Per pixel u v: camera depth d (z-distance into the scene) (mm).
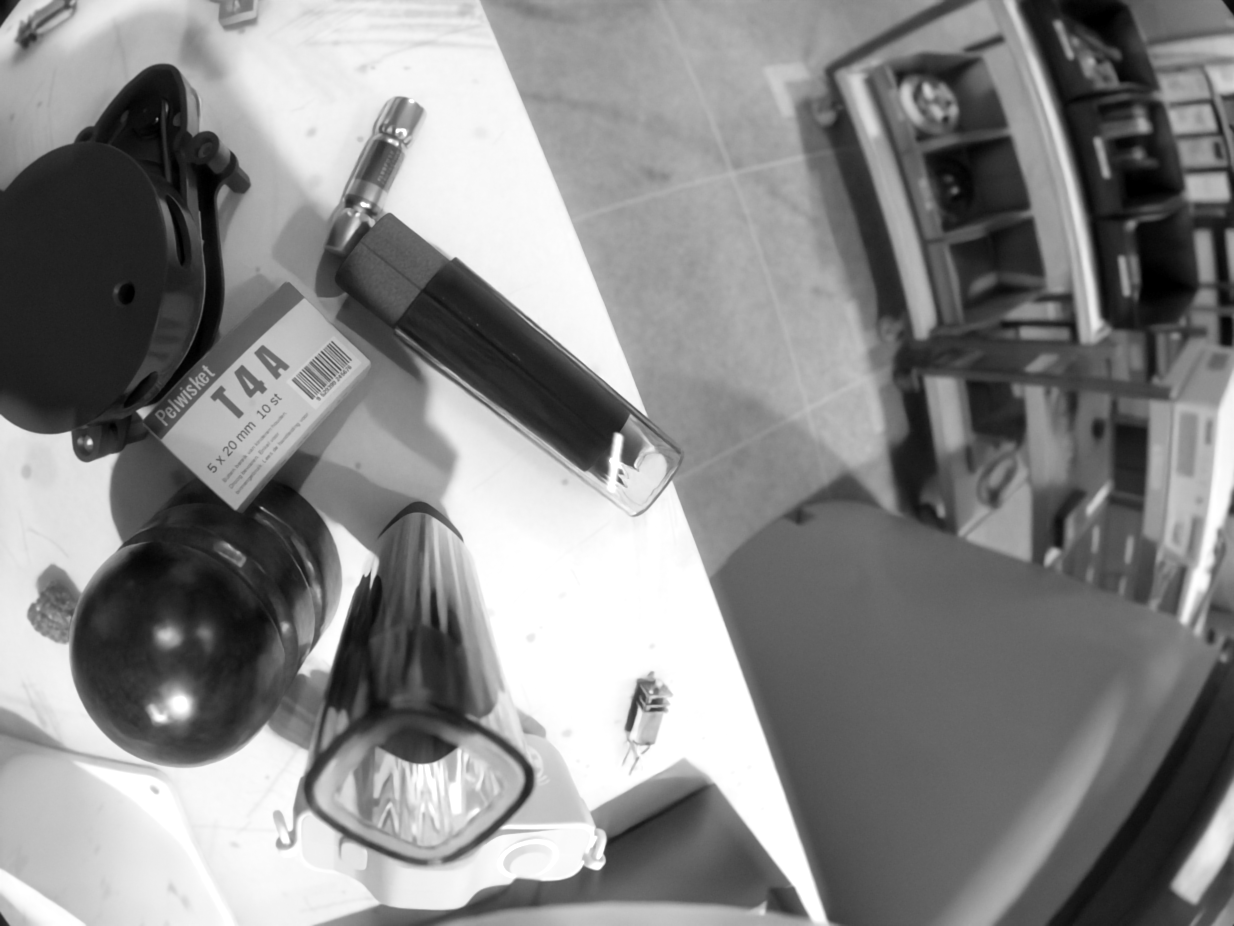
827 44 1076
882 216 1230
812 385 1244
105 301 77
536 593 187
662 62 955
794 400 1233
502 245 160
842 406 1291
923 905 488
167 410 106
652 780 227
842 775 702
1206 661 450
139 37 95
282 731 162
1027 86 591
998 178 1040
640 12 912
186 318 96
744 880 180
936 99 994
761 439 1221
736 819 210
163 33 99
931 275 1109
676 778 232
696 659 219
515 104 150
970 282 1160
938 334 1379
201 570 92
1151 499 714
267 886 169
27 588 116
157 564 85
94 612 72
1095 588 724
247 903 166
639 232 1022
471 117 147
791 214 1134
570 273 169
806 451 1276
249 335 121
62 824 97
